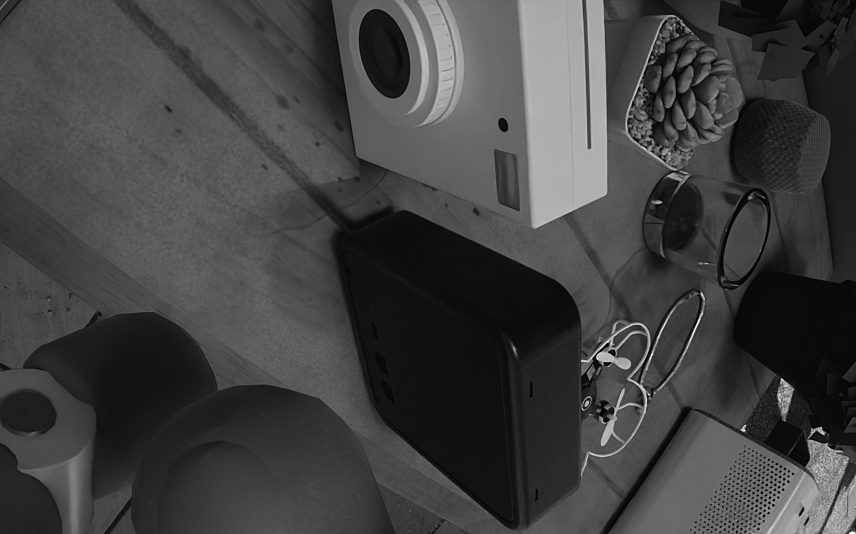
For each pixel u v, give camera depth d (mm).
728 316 637
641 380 560
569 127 229
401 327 305
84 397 72
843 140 620
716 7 355
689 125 319
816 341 560
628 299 509
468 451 302
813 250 738
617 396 551
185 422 51
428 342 289
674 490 600
